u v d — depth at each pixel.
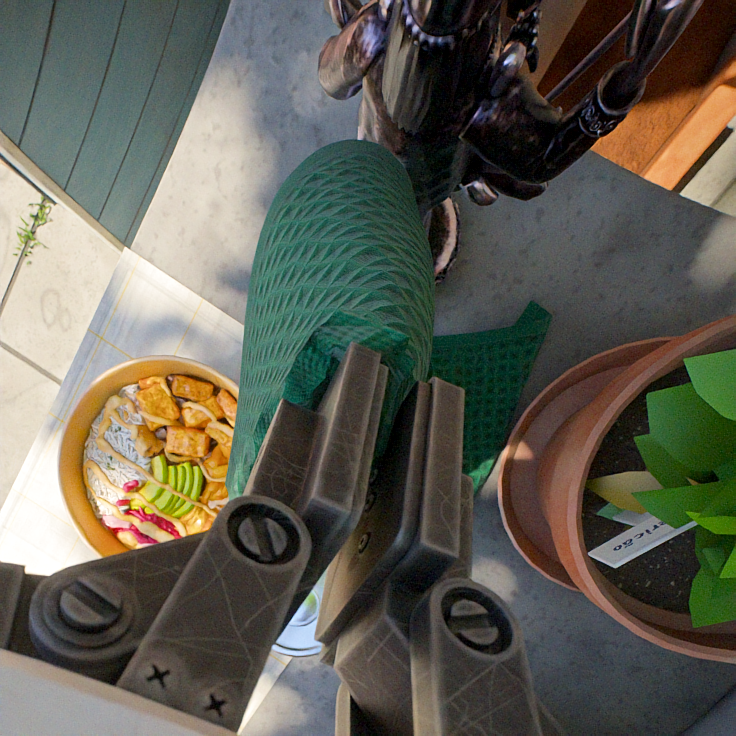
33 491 0.481
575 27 1.016
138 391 0.417
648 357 0.291
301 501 0.081
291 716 0.493
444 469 0.084
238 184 0.411
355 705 0.087
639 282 0.391
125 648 0.063
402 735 0.080
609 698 0.451
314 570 0.077
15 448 1.369
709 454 0.224
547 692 0.457
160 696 0.055
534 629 0.447
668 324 0.394
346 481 0.077
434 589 0.074
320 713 0.488
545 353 0.406
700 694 0.441
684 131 0.991
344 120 0.395
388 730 0.082
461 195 0.394
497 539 0.437
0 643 0.062
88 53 0.754
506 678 0.069
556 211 0.389
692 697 0.442
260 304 0.198
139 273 0.432
